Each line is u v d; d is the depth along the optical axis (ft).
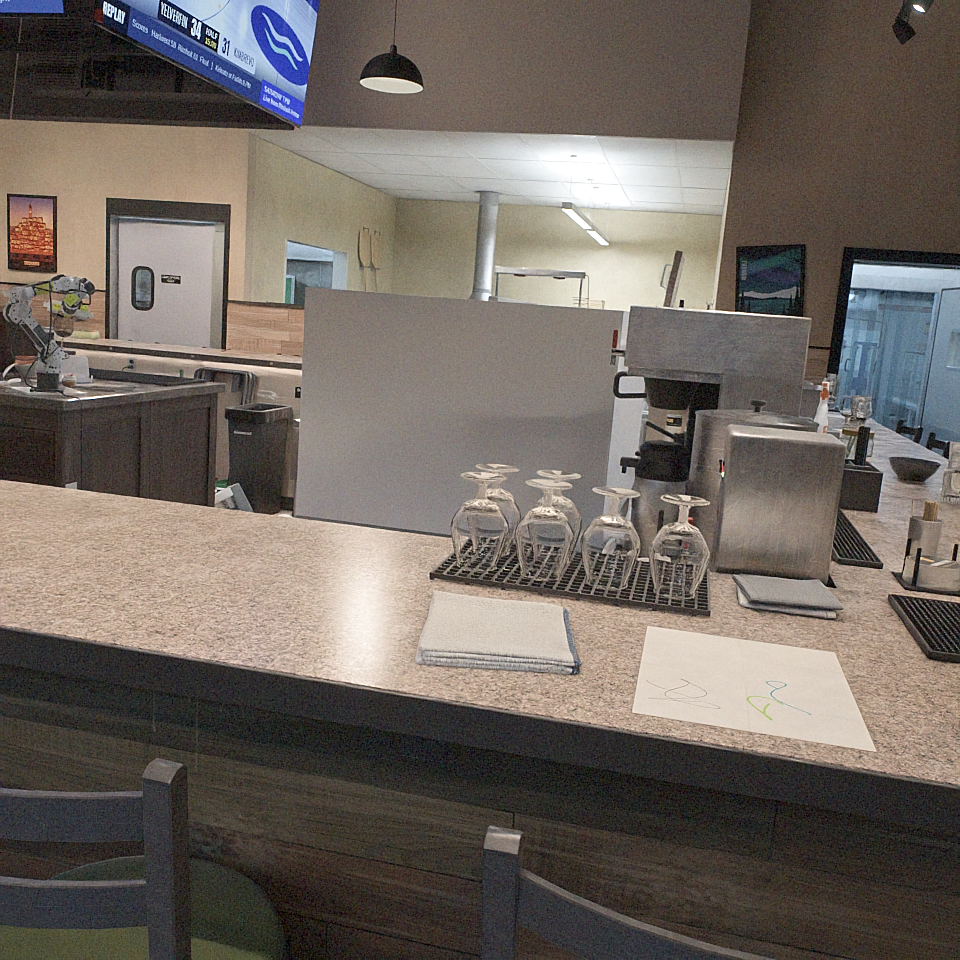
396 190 37.189
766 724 3.400
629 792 4.332
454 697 3.430
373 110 24.393
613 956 2.418
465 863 4.579
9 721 5.061
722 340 7.963
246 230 27.279
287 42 14.572
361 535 5.749
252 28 13.502
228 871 4.505
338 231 33.978
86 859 5.088
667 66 22.643
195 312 28.317
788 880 4.229
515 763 4.437
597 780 4.358
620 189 32.204
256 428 20.303
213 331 28.271
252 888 4.389
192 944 3.969
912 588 5.454
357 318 10.889
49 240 28.630
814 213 23.773
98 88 16.431
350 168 32.221
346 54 24.328
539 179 31.391
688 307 37.748
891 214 23.382
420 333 10.744
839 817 4.136
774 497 5.465
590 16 22.860
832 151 23.463
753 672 3.917
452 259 39.587
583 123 23.277
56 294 28.877
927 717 3.589
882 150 23.209
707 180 28.925
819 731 3.375
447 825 4.570
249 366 21.904
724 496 5.532
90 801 2.784
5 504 5.830
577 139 24.080
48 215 28.509
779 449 5.418
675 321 8.025
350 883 4.739
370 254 37.076
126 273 28.629
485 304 10.523
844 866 4.165
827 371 24.241
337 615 4.234
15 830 2.786
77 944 3.914
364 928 4.761
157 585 4.463
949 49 22.553
